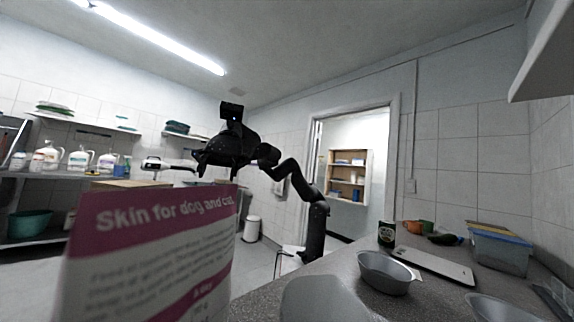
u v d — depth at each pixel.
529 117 0.960
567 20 0.130
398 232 0.992
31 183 1.809
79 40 1.952
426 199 1.241
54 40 1.900
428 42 1.397
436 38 1.351
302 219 2.086
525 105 0.982
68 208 1.985
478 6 1.086
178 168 2.350
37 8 1.558
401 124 1.444
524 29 1.032
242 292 1.497
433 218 1.196
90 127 2.095
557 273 0.674
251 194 3.053
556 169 0.694
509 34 1.074
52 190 1.905
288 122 2.603
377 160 2.827
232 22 1.443
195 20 1.470
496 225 0.925
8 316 1.050
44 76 1.857
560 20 0.131
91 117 2.100
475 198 1.066
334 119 3.511
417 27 1.279
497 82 1.078
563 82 0.195
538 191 0.840
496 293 0.483
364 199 2.657
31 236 1.616
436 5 1.111
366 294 0.408
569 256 0.606
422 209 1.248
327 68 1.894
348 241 2.960
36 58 1.820
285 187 2.335
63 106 1.811
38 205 1.842
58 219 1.936
